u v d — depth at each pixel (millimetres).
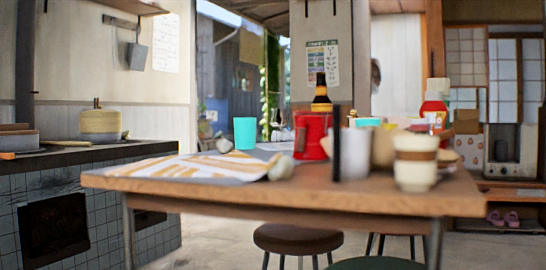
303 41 3423
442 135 1150
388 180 696
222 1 5664
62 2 2427
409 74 6522
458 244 2436
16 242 1434
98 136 2220
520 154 3017
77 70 2585
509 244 2354
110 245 1937
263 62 7373
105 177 760
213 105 8654
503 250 2256
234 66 10269
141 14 3122
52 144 2038
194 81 3947
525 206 2829
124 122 3037
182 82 3757
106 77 2845
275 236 1265
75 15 2539
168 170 802
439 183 653
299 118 939
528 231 2588
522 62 5861
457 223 2800
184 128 3802
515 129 3222
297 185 663
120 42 2967
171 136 3611
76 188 1740
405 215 613
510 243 2371
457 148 3653
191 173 762
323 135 969
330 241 1238
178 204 765
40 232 1532
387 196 569
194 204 751
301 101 3454
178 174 749
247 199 650
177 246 2481
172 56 3595
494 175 3109
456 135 3650
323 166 898
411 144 579
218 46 9436
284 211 687
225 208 728
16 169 1447
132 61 3032
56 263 1617
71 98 2545
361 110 4436
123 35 2994
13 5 2086
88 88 2685
